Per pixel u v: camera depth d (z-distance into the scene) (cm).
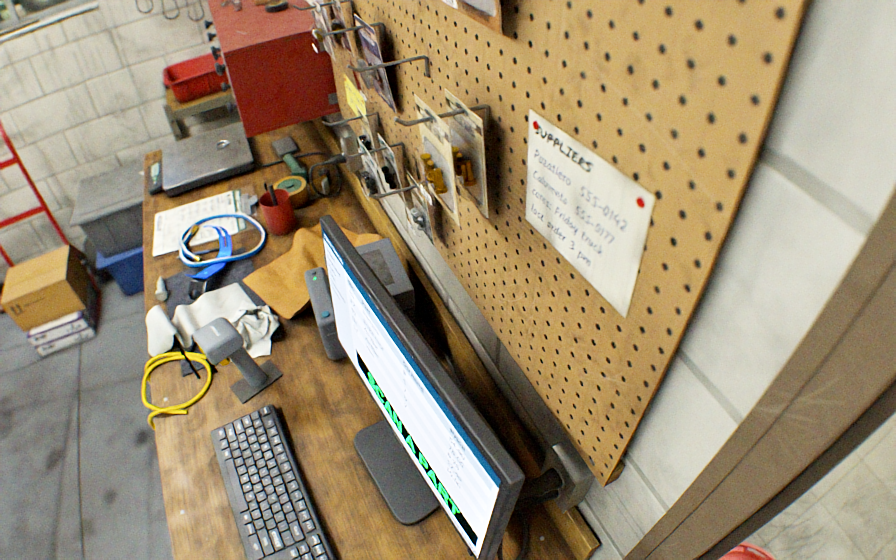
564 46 39.9
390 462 91.2
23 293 205.3
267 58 118.2
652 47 31.3
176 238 140.6
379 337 71.8
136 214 224.8
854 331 25.1
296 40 118.4
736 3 24.2
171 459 93.2
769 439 33.8
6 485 174.6
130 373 216.8
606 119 38.6
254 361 101.8
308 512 83.6
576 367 57.5
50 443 190.1
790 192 28.0
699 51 27.9
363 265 72.0
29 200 231.7
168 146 170.5
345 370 107.6
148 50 217.2
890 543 143.0
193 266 129.8
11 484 175.2
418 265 115.9
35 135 214.2
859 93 21.7
